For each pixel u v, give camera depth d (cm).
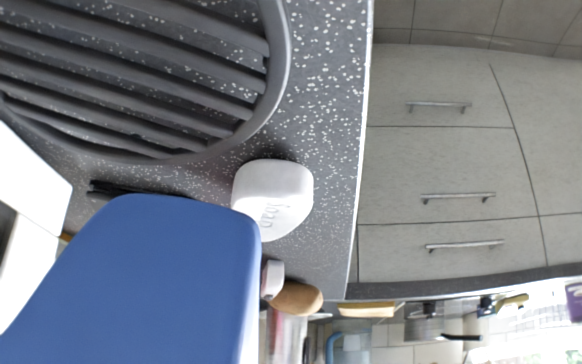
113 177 26.2
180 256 6.1
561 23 96.1
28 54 14.2
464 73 101.2
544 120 88.9
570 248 68.7
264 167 20.4
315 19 13.2
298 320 58.0
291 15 13.0
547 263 68.4
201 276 5.8
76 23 10.9
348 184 25.1
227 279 5.8
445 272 72.5
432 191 82.8
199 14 11.1
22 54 14.1
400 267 74.7
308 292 51.1
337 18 13.0
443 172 85.0
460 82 99.4
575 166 79.6
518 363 266.8
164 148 19.5
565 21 95.0
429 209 80.6
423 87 99.7
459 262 73.1
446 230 77.4
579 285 68.3
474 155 86.2
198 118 16.7
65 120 16.9
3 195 17.1
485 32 107.9
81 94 17.3
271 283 41.0
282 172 20.0
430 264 74.0
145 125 17.3
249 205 22.9
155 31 13.7
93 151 19.5
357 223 81.7
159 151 19.3
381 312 76.2
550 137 85.6
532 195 77.9
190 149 18.8
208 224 6.9
